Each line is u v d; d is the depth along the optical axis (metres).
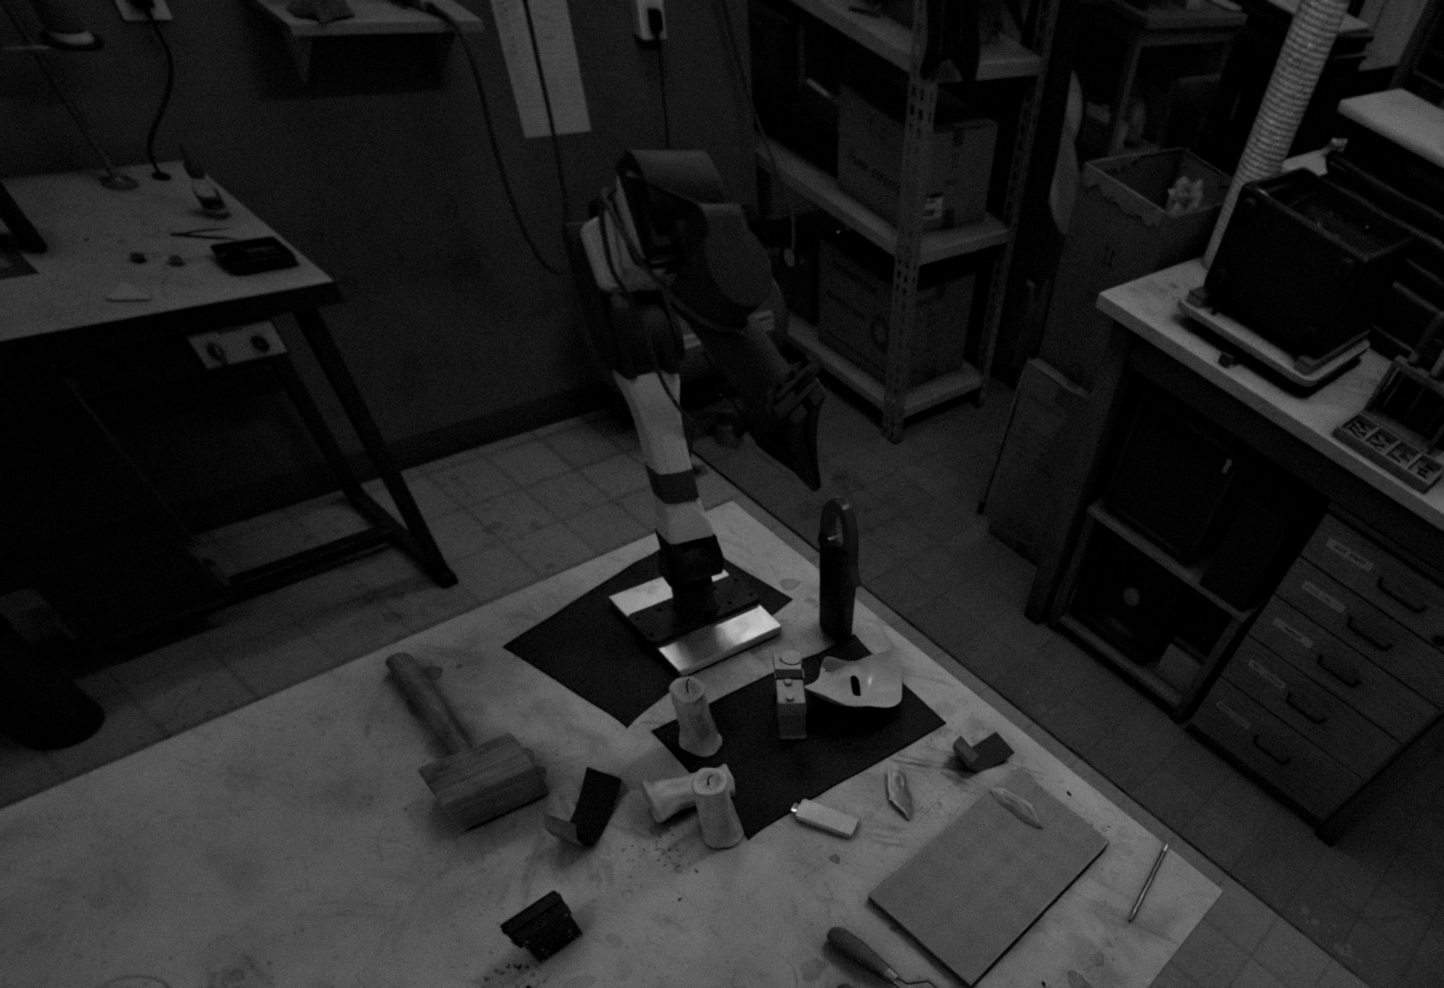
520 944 0.836
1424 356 1.757
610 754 1.020
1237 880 2.232
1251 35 1.956
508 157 2.024
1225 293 1.705
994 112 2.651
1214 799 2.376
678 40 2.140
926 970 0.964
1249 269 1.648
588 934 0.893
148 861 0.828
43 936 0.772
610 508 2.435
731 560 1.251
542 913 0.830
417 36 1.757
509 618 1.095
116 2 1.431
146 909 0.804
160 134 1.573
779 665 1.053
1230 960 2.088
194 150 1.620
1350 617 1.897
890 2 2.156
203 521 2.037
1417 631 1.819
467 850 0.912
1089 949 1.031
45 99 1.445
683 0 2.090
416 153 1.884
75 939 0.776
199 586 1.818
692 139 2.331
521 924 0.816
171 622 1.901
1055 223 2.822
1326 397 1.747
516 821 0.944
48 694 1.609
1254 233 1.603
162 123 1.565
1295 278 1.606
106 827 0.836
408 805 0.924
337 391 1.681
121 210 1.478
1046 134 2.463
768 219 3.075
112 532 1.914
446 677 1.024
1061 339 2.222
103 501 1.865
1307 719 2.160
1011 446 2.500
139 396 1.726
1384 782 2.115
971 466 2.982
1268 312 1.675
